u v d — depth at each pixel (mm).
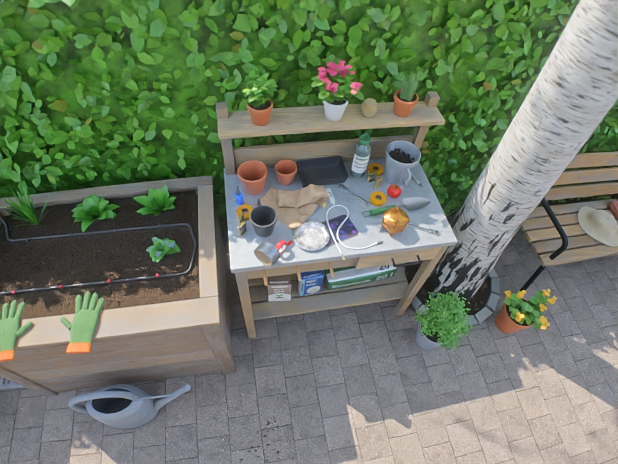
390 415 1973
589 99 1093
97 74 1401
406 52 1547
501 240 1788
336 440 1889
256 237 1553
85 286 1505
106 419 1652
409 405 2009
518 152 1385
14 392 1895
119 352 1571
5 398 1872
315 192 1628
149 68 1441
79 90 1420
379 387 2056
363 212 1649
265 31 1380
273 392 2008
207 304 1424
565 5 1430
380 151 1822
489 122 1952
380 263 1658
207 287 1464
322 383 2052
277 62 1517
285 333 2203
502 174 1502
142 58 1384
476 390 2070
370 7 1352
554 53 1127
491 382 2100
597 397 2068
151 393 1960
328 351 2157
